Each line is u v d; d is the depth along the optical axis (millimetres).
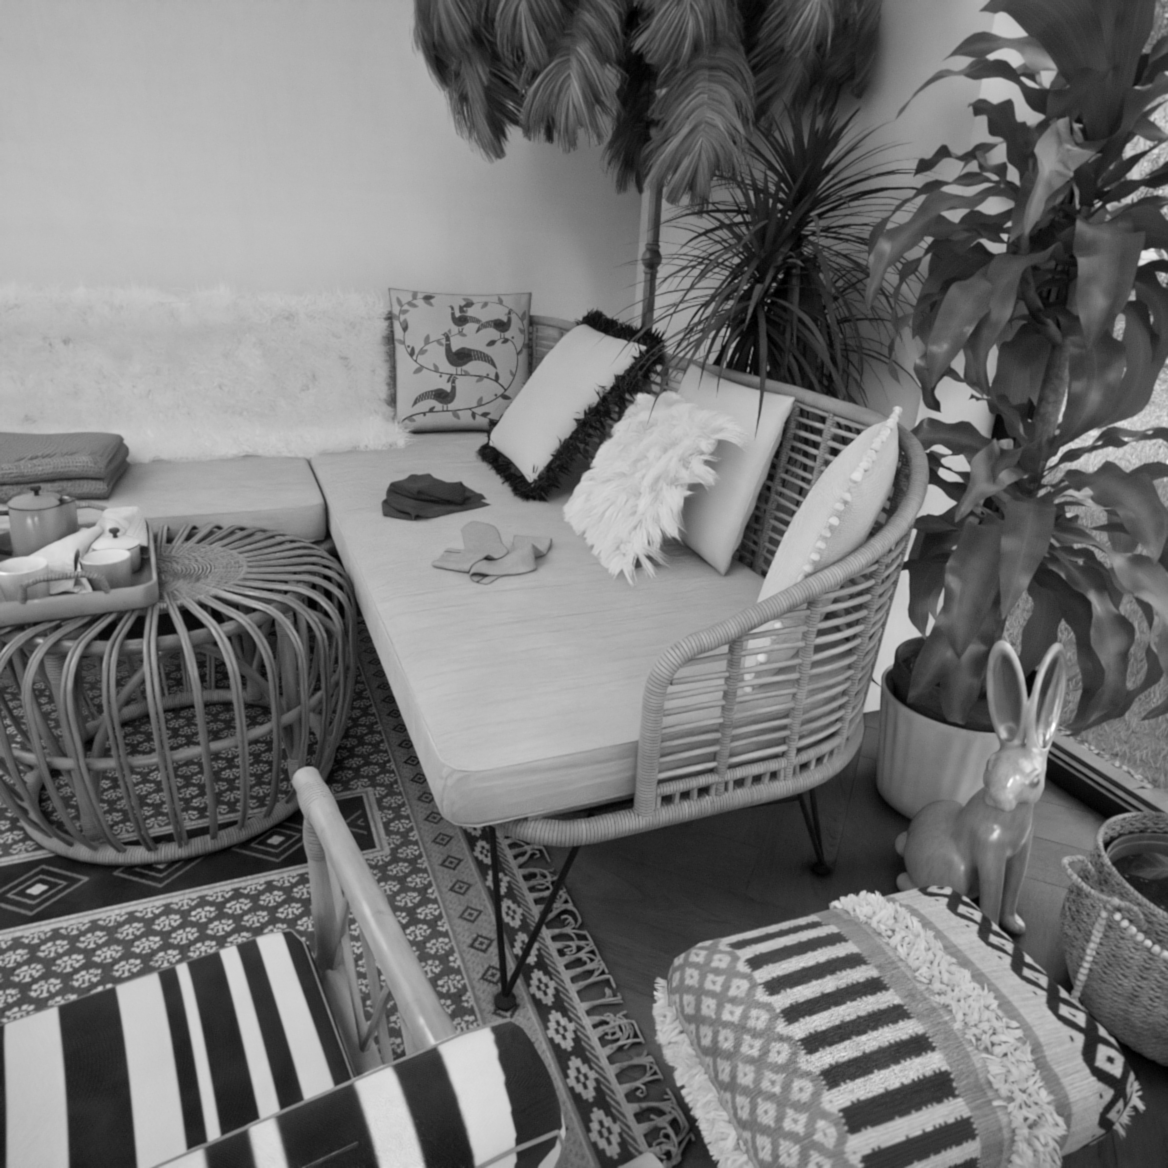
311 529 2082
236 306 2496
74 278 2404
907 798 1763
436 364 2672
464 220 2746
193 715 1988
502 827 1187
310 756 1863
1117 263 1243
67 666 1329
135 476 2169
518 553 1727
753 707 1287
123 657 2223
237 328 2512
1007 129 1343
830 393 2020
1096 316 1252
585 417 2105
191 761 1824
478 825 1144
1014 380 1691
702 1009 1003
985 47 1428
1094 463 5226
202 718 1395
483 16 1590
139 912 1431
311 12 2388
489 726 1197
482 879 1543
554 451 2118
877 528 1664
